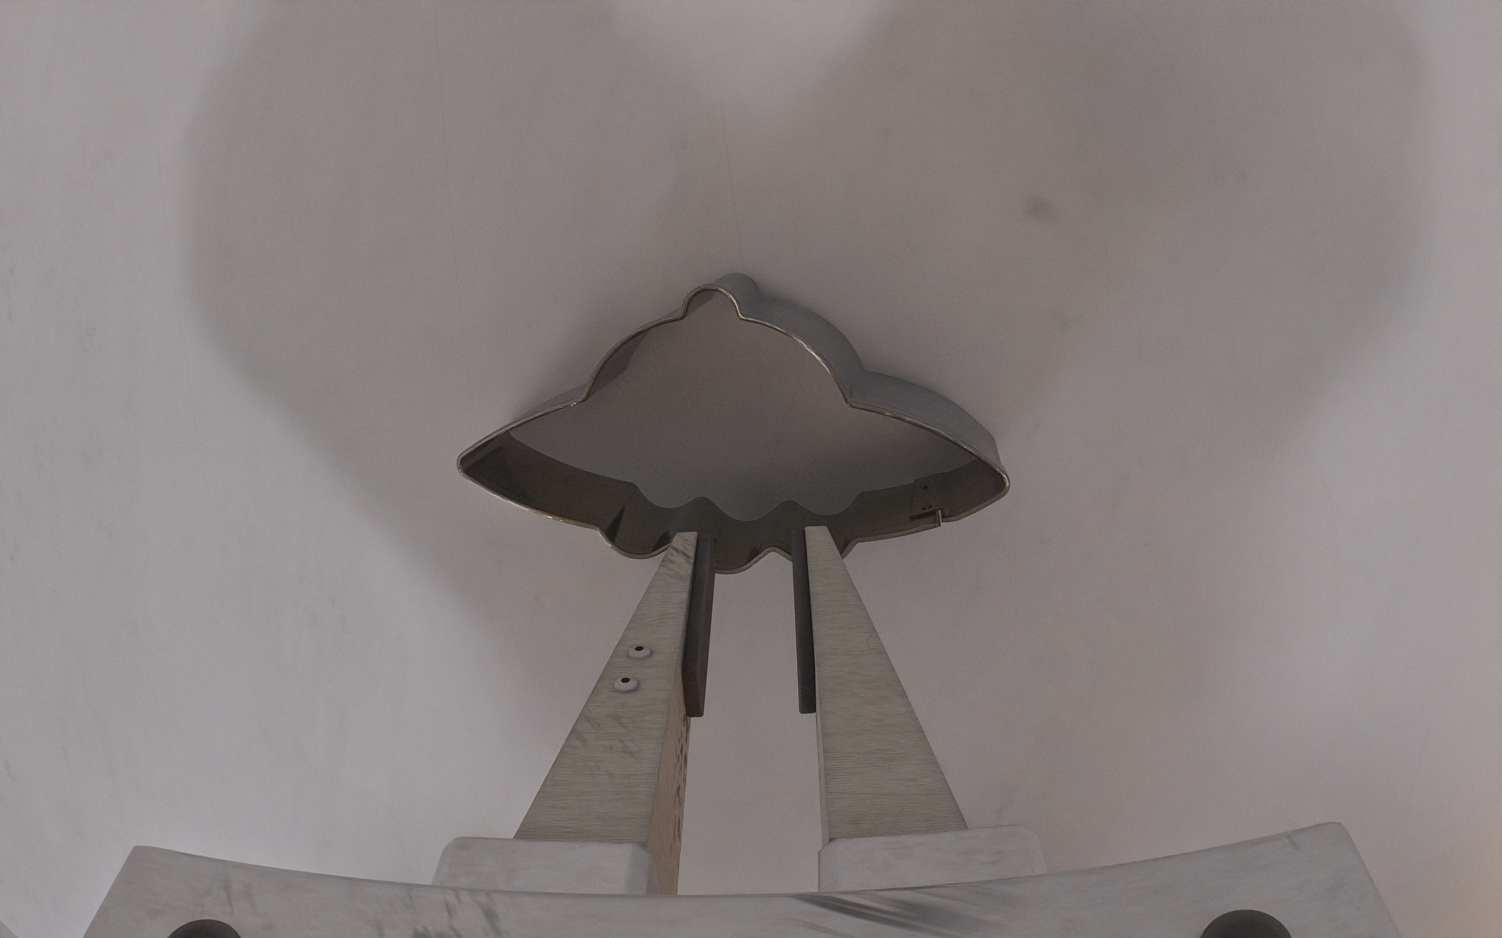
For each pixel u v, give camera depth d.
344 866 0.253
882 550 0.190
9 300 0.220
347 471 0.210
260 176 0.193
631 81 0.172
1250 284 0.159
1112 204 0.161
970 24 0.156
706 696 0.208
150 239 0.203
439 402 0.200
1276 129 0.148
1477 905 0.185
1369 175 0.146
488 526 0.206
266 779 0.249
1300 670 0.178
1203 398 0.167
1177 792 0.193
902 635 0.195
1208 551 0.176
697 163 0.174
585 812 0.080
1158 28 0.148
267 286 0.200
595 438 0.195
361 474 0.209
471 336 0.194
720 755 0.213
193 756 0.254
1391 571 0.167
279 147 0.190
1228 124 0.151
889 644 0.196
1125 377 0.170
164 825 0.270
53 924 0.327
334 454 0.209
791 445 0.187
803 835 0.215
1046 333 0.170
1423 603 0.167
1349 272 0.153
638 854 0.072
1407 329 0.153
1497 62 0.130
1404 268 0.149
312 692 0.233
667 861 0.088
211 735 0.249
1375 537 0.166
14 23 0.194
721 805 0.217
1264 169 0.151
